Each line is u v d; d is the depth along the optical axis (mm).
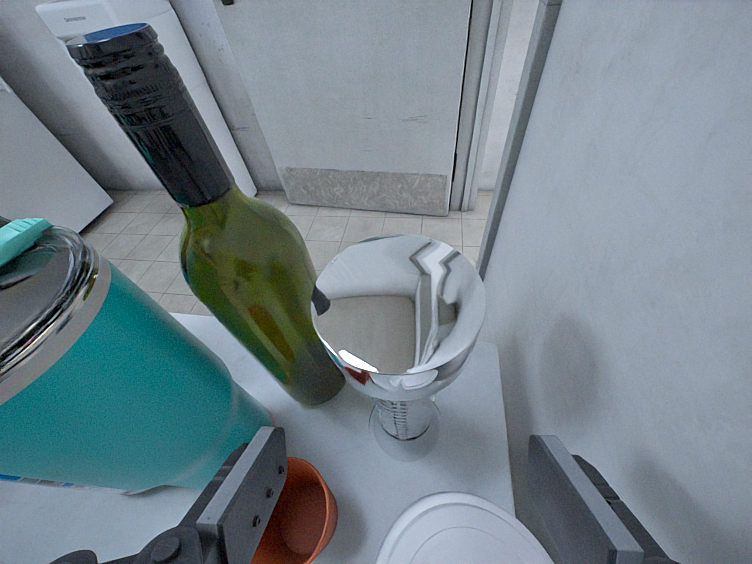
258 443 95
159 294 1452
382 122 1278
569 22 241
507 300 377
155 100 110
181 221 1823
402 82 1142
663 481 122
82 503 276
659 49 139
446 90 1122
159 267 1578
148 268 1583
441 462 264
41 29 1419
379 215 1642
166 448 162
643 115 147
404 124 1260
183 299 1413
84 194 1815
